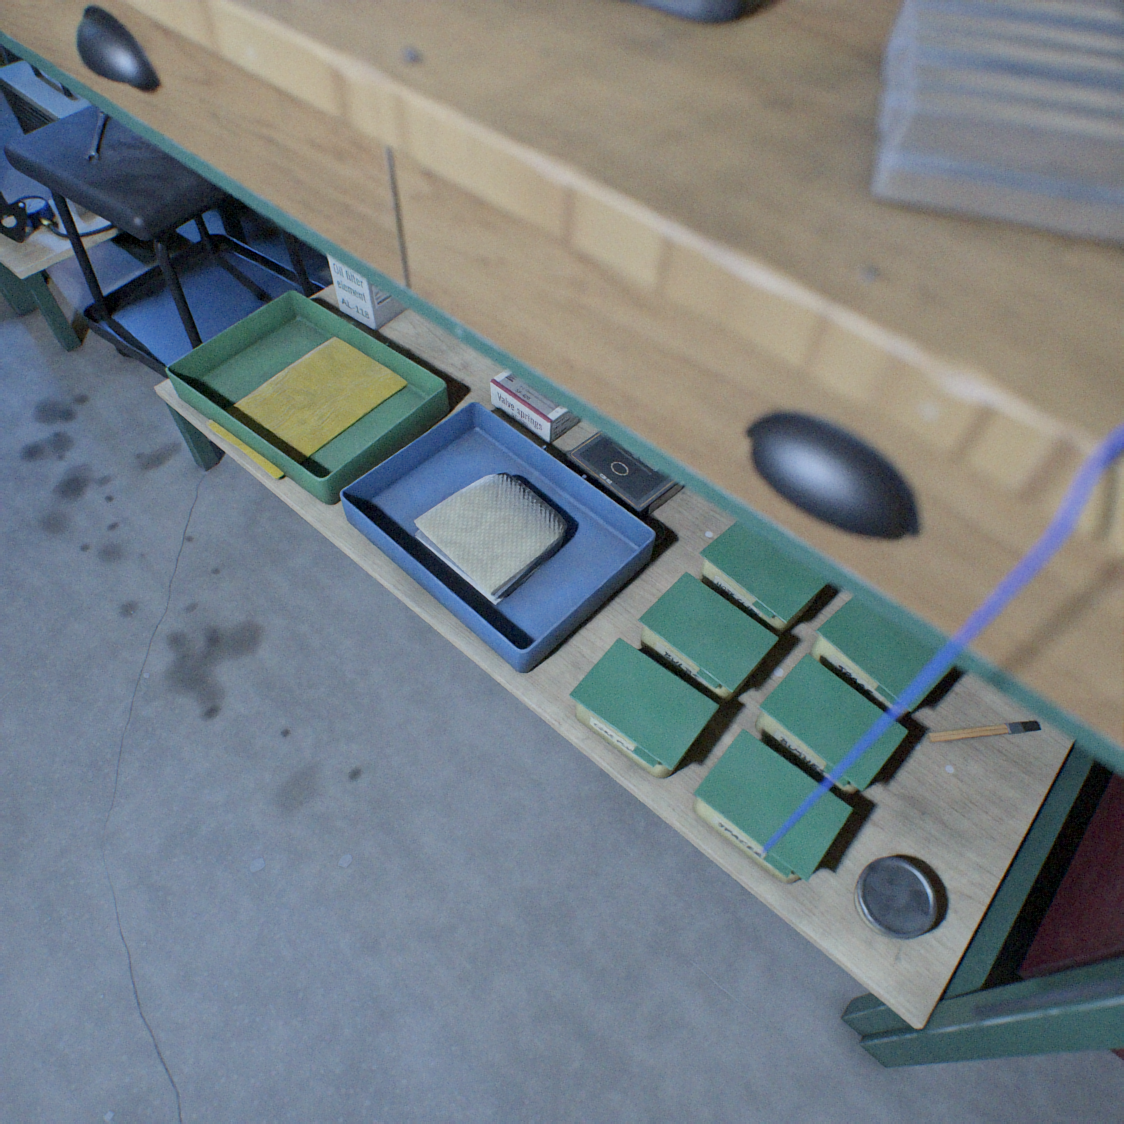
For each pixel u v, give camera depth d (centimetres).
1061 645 37.4
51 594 125.2
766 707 91.9
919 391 29.8
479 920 101.0
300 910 100.7
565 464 120.0
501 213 44.8
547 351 50.0
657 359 43.8
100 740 112.1
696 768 94.1
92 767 109.9
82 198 116.9
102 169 118.8
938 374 29.0
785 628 103.0
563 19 43.6
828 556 44.5
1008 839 90.7
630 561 103.8
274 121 54.3
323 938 99.0
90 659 119.2
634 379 46.2
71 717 113.9
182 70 58.2
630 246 34.9
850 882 87.3
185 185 117.3
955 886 87.5
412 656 121.9
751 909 103.1
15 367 153.5
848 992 98.0
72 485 137.7
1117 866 84.3
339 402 124.0
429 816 108.2
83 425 145.7
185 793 108.5
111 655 119.7
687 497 117.4
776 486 40.1
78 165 119.1
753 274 31.7
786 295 31.1
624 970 98.5
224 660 120.1
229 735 113.4
